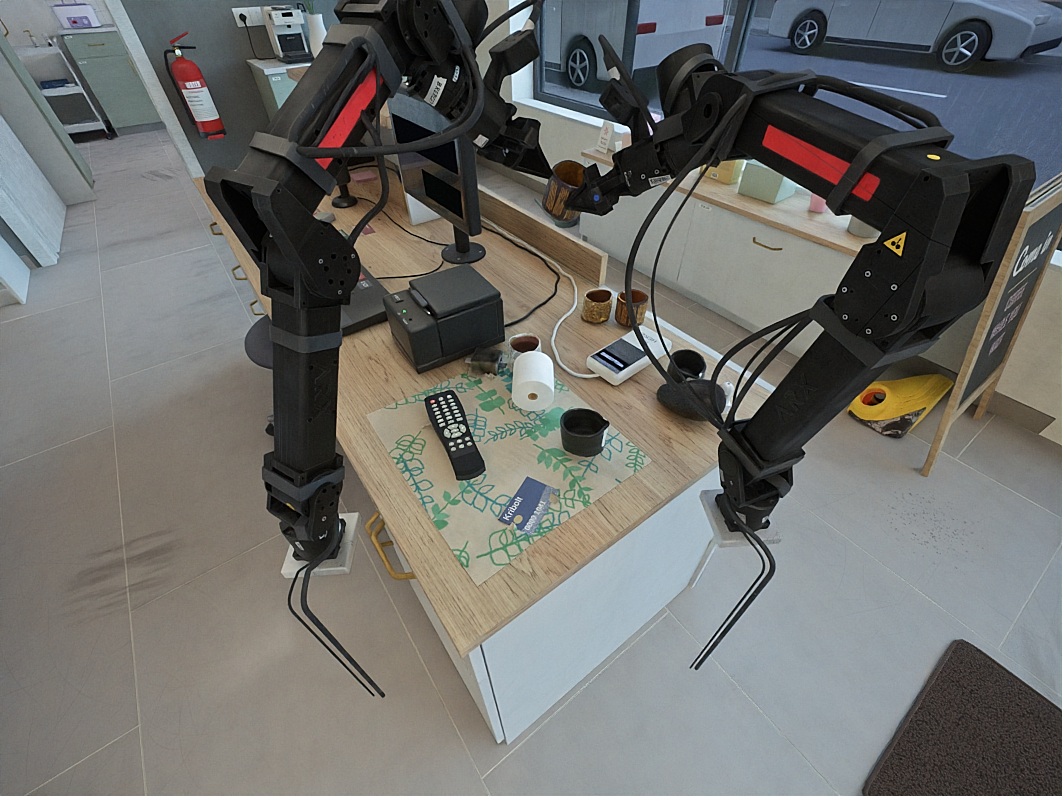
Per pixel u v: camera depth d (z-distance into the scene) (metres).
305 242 0.393
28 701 1.151
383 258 1.215
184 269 2.770
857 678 1.159
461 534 0.627
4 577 1.386
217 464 1.686
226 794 1.016
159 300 2.518
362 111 0.417
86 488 1.618
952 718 1.085
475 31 0.497
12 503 1.578
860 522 1.474
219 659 1.213
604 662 1.194
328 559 0.588
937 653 1.197
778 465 0.524
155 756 1.067
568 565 0.594
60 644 1.247
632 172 0.565
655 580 1.013
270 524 1.503
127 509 1.553
